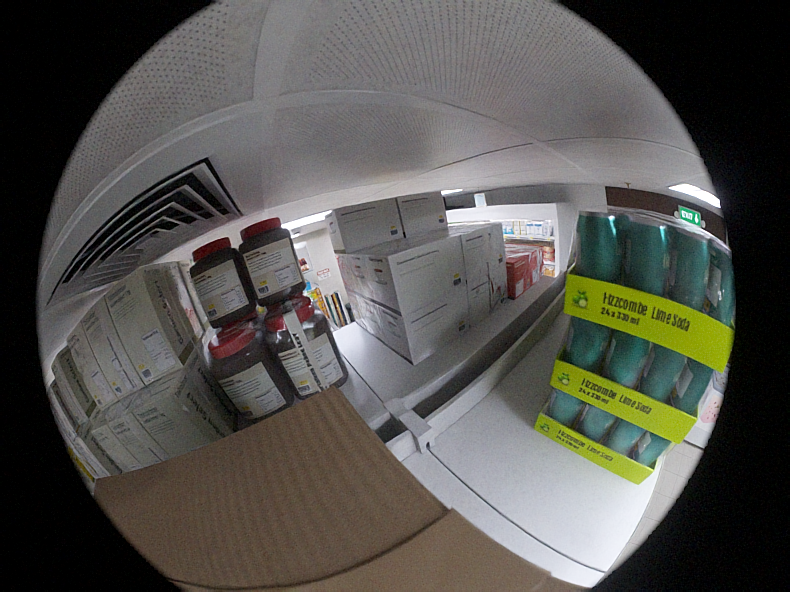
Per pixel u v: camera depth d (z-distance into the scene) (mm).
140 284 243
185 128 85
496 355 547
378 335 720
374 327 721
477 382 379
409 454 332
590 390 185
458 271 576
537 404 338
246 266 523
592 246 151
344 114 199
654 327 95
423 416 447
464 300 618
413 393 419
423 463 309
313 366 496
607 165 421
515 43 55
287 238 560
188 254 692
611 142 199
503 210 1885
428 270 524
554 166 658
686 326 52
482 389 396
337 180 572
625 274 131
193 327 446
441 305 573
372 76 126
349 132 260
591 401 184
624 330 133
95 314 161
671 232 73
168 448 230
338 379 543
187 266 501
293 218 1141
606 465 146
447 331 609
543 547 96
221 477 63
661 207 660
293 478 67
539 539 113
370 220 695
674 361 68
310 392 508
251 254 511
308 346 479
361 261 600
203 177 201
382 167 545
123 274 293
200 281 449
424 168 660
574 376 207
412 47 85
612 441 151
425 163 583
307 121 190
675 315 67
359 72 116
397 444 307
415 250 494
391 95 168
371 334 784
